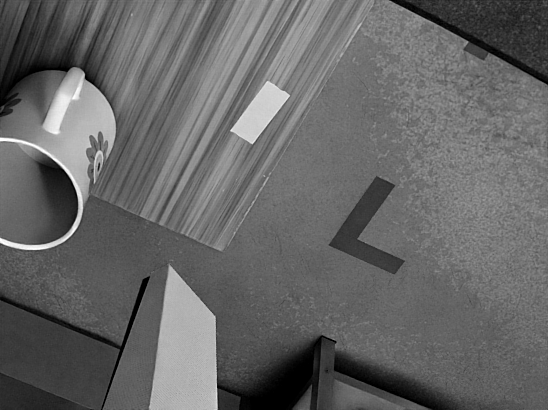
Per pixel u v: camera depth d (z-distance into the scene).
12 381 1.804
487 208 1.704
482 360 1.958
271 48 0.557
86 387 1.885
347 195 1.716
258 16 0.545
